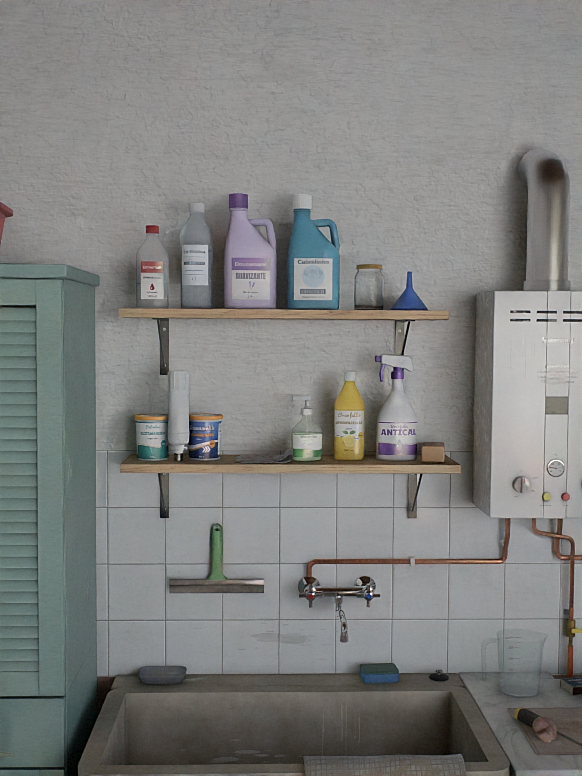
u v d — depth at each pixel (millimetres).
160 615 2722
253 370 2693
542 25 2667
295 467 2509
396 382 2593
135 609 2719
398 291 2694
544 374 2497
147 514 2705
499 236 2696
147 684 2644
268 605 2731
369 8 2649
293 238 2541
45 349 2222
